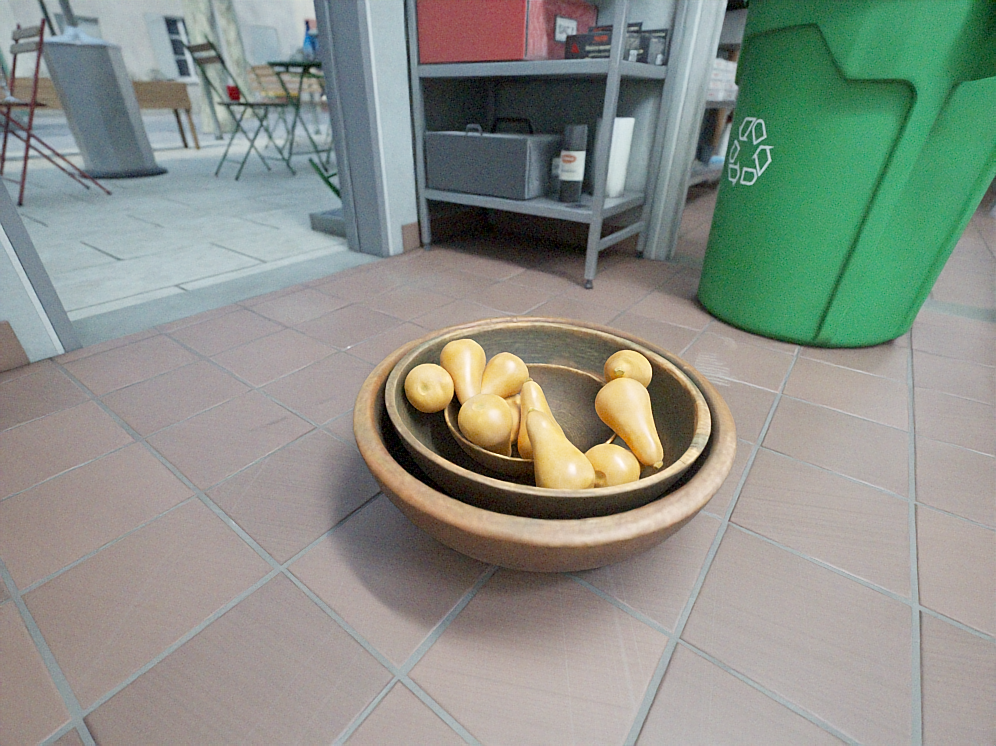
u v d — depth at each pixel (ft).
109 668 1.553
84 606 1.738
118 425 2.694
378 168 5.096
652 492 1.595
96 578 1.839
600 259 5.608
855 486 2.320
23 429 2.654
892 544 2.017
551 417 2.099
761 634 1.670
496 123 5.361
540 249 5.951
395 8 4.664
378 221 5.353
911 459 2.506
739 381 3.188
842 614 1.738
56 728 1.404
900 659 1.600
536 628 1.681
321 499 2.210
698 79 4.634
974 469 2.433
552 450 1.721
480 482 1.546
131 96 10.610
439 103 5.483
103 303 4.277
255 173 11.676
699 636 1.661
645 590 1.816
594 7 4.772
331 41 4.683
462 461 2.223
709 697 1.488
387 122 5.004
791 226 3.329
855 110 2.871
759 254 3.559
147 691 1.491
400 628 1.678
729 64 7.559
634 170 5.335
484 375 2.312
